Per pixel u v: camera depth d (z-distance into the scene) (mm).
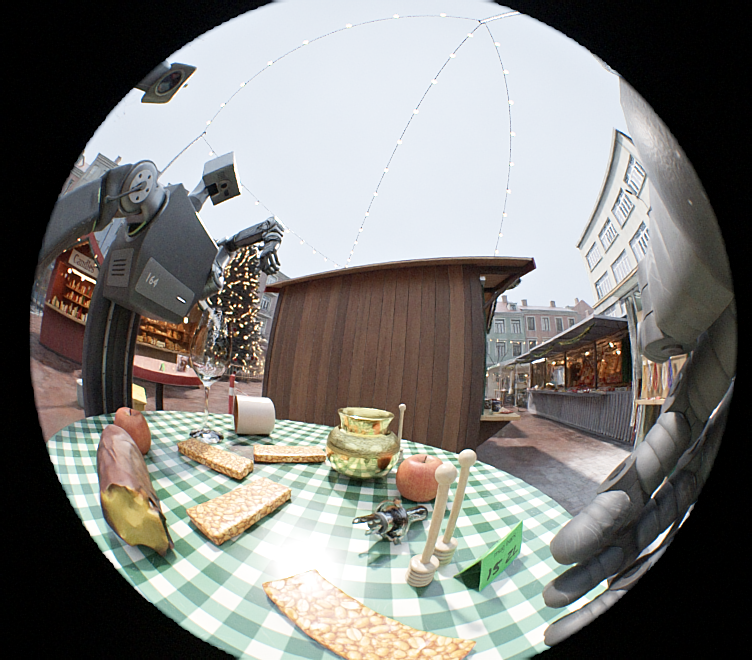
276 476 196
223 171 252
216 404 3364
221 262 515
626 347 1689
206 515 66
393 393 1552
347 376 1725
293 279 2054
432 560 70
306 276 1983
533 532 84
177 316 286
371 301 1812
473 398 1322
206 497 96
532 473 1637
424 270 1701
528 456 2201
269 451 240
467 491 200
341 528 125
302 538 99
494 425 1356
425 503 180
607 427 1826
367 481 232
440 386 1439
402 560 87
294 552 79
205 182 241
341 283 1990
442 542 88
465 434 1288
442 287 1607
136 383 1954
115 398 125
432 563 67
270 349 2145
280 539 89
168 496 59
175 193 145
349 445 226
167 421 197
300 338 2017
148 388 2166
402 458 315
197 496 89
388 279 1805
